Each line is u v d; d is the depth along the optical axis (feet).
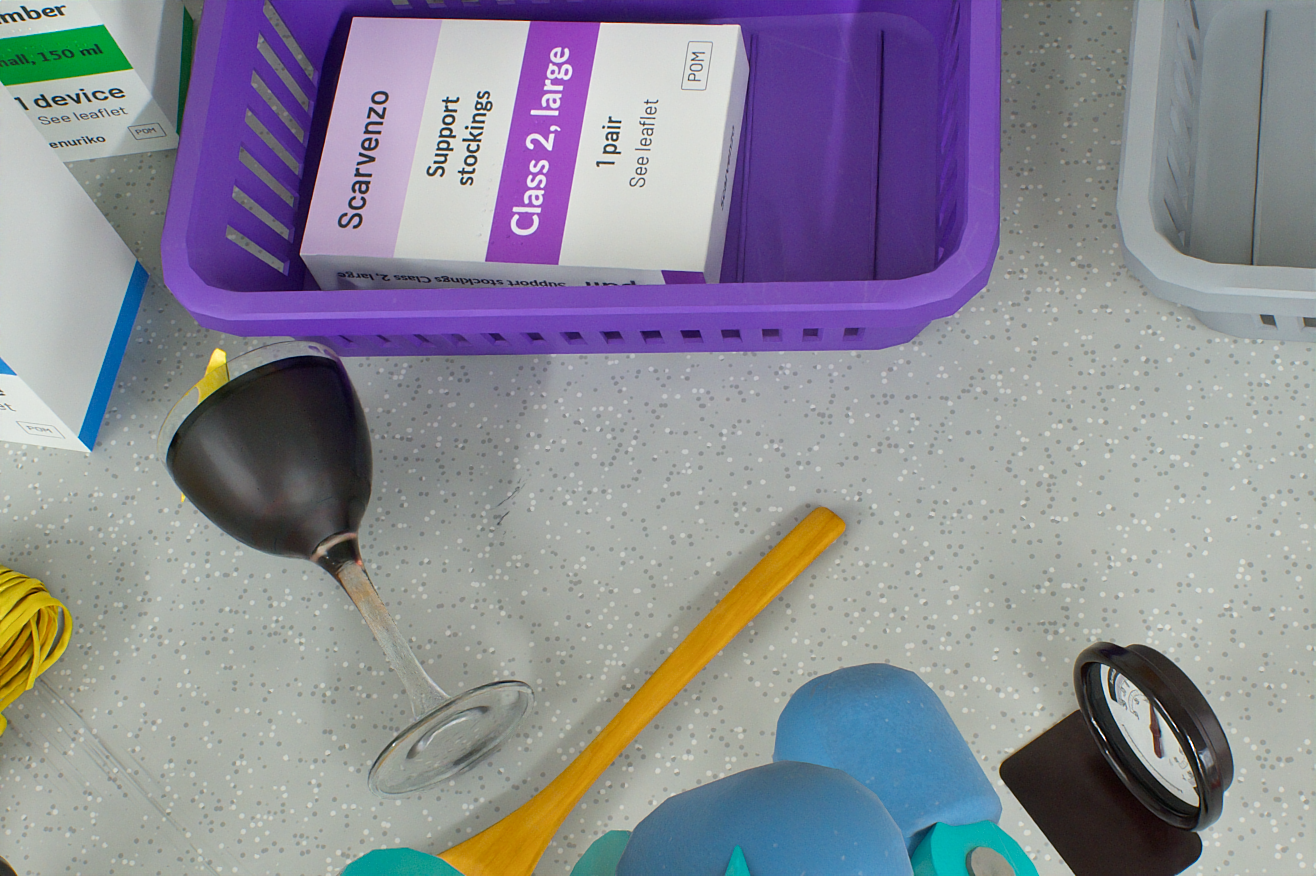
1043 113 2.539
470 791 2.325
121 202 2.703
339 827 2.333
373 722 2.374
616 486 2.439
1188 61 2.418
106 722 2.426
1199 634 2.262
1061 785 2.220
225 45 2.473
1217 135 2.483
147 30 2.624
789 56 2.620
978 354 2.430
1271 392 2.355
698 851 0.501
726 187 2.514
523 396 2.503
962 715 2.269
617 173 2.480
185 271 2.351
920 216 2.504
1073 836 2.197
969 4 2.327
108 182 2.719
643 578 2.389
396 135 2.551
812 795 0.502
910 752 0.664
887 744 0.664
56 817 2.390
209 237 2.408
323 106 2.677
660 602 2.375
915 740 0.666
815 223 2.523
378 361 2.553
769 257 2.515
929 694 0.683
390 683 2.389
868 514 2.376
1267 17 2.529
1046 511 2.343
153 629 2.462
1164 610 2.279
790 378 2.456
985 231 2.211
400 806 2.331
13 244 2.342
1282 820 2.173
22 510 2.552
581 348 2.476
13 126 2.314
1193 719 1.996
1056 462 2.364
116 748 2.411
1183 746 1.986
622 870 0.530
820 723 0.672
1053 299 2.442
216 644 2.442
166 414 2.571
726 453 2.433
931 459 2.389
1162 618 2.276
